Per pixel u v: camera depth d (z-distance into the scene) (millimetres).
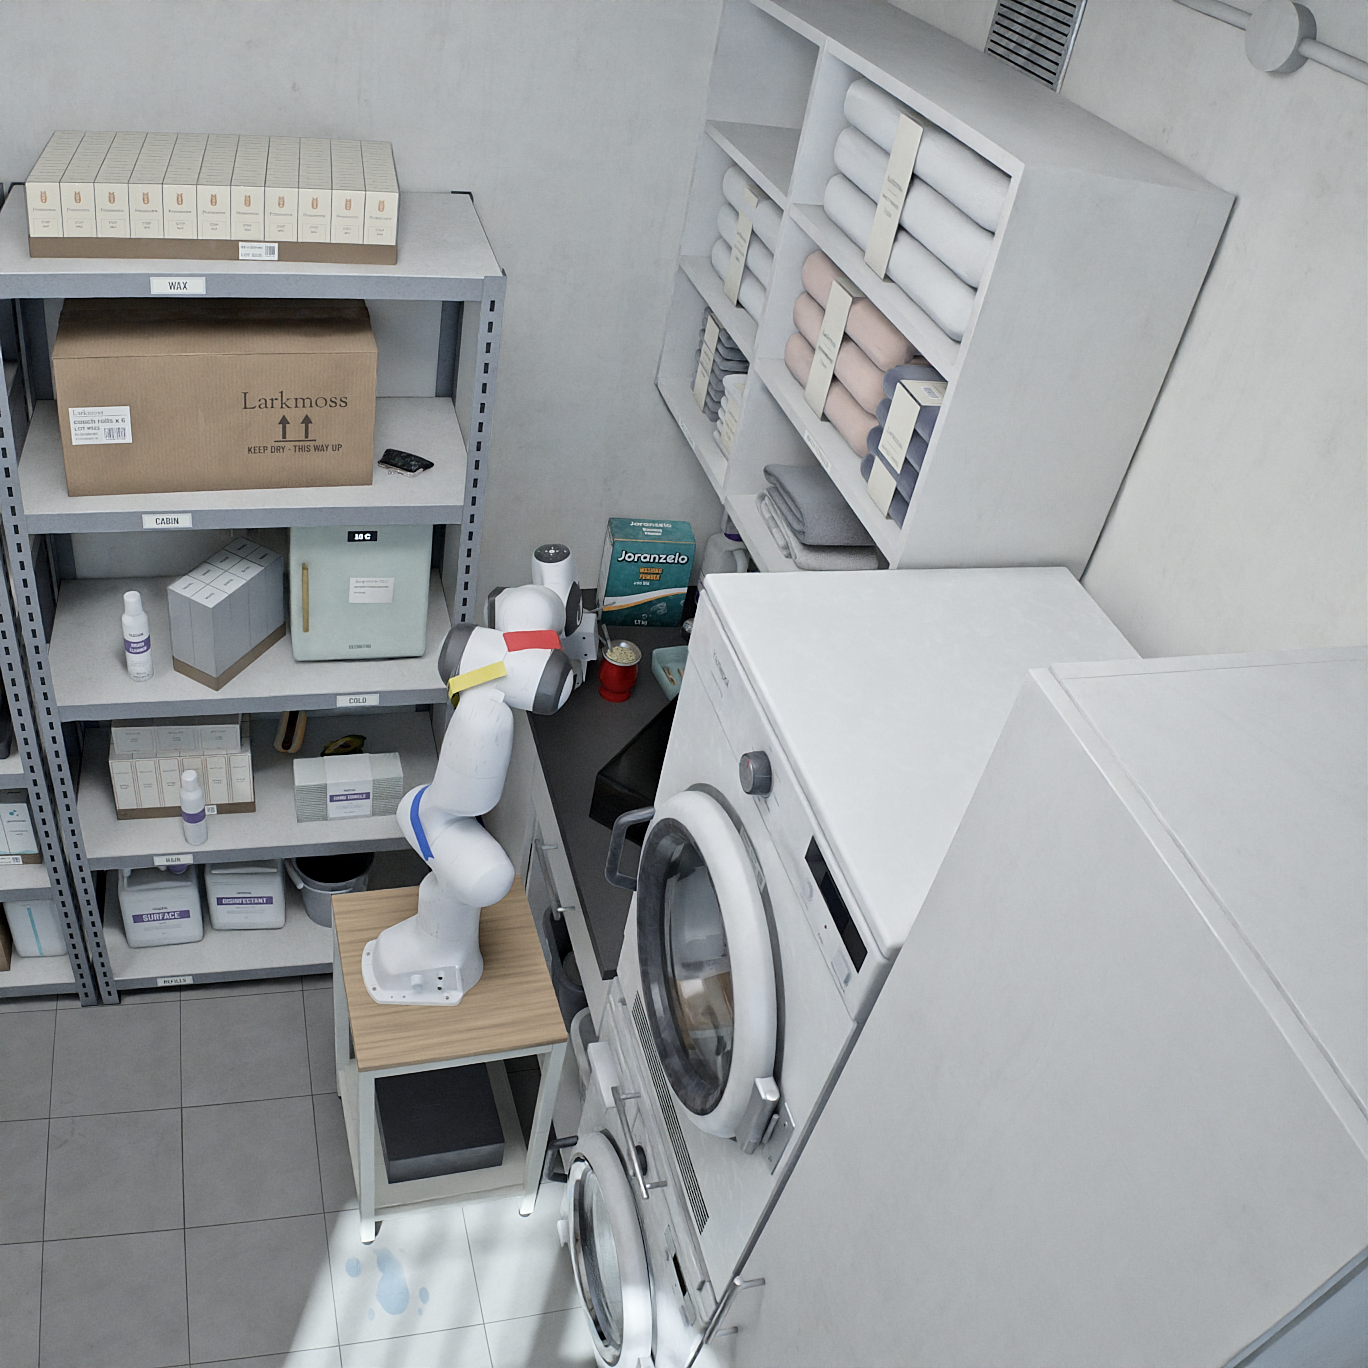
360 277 1910
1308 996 687
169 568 2628
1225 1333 699
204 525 2114
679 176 2374
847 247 1810
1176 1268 747
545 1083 2267
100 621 2476
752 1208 1500
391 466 2274
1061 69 1744
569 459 2726
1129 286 1476
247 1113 2694
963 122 1452
